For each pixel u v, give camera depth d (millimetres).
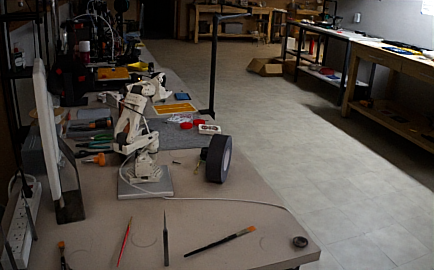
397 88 3927
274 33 8653
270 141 3127
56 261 679
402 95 3861
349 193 2376
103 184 978
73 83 1548
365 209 2196
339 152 2992
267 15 8892
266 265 726
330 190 2405
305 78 5431
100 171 1044
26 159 970
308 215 2121
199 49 7218
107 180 1000
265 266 726
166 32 9504
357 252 1806
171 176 1049
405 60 2854
